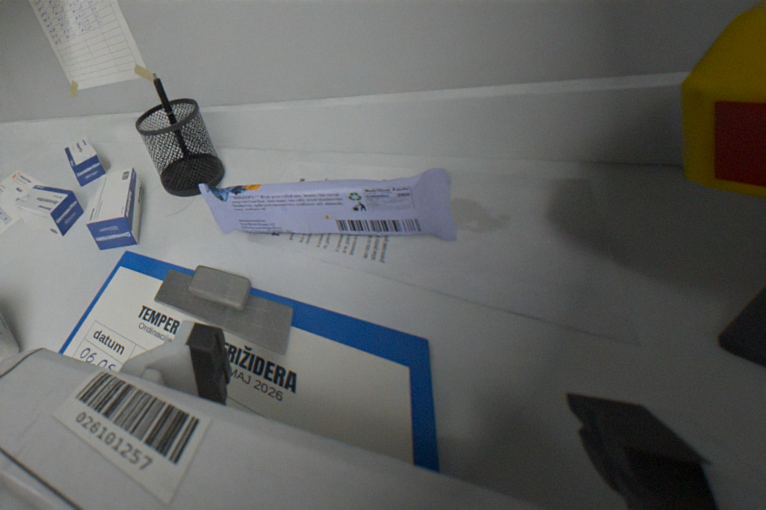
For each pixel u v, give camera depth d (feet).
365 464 0.196
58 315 1.044
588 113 0.699
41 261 1.334
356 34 0.963
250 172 1.229
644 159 0.677
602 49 0.682
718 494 0.187
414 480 0.184
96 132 2.151
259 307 0.756
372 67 0.974
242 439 0.223
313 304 0.735
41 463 0.233
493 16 0.763
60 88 2.313
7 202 2.018
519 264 0.630
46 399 0.289
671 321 0.492
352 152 1.079
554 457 0.438
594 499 0.401
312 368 0.625
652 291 0.526
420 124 0.914
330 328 0.672
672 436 0.207
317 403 0.579
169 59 1.499
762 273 0.492
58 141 2.632
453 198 0.797
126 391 0.281
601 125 0.695
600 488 0.405
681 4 0.600
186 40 1.385
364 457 0.201
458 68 0.846
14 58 2.589
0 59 2.781
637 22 0.639
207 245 1.018
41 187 1.672
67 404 0.279
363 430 0.527
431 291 0.658
